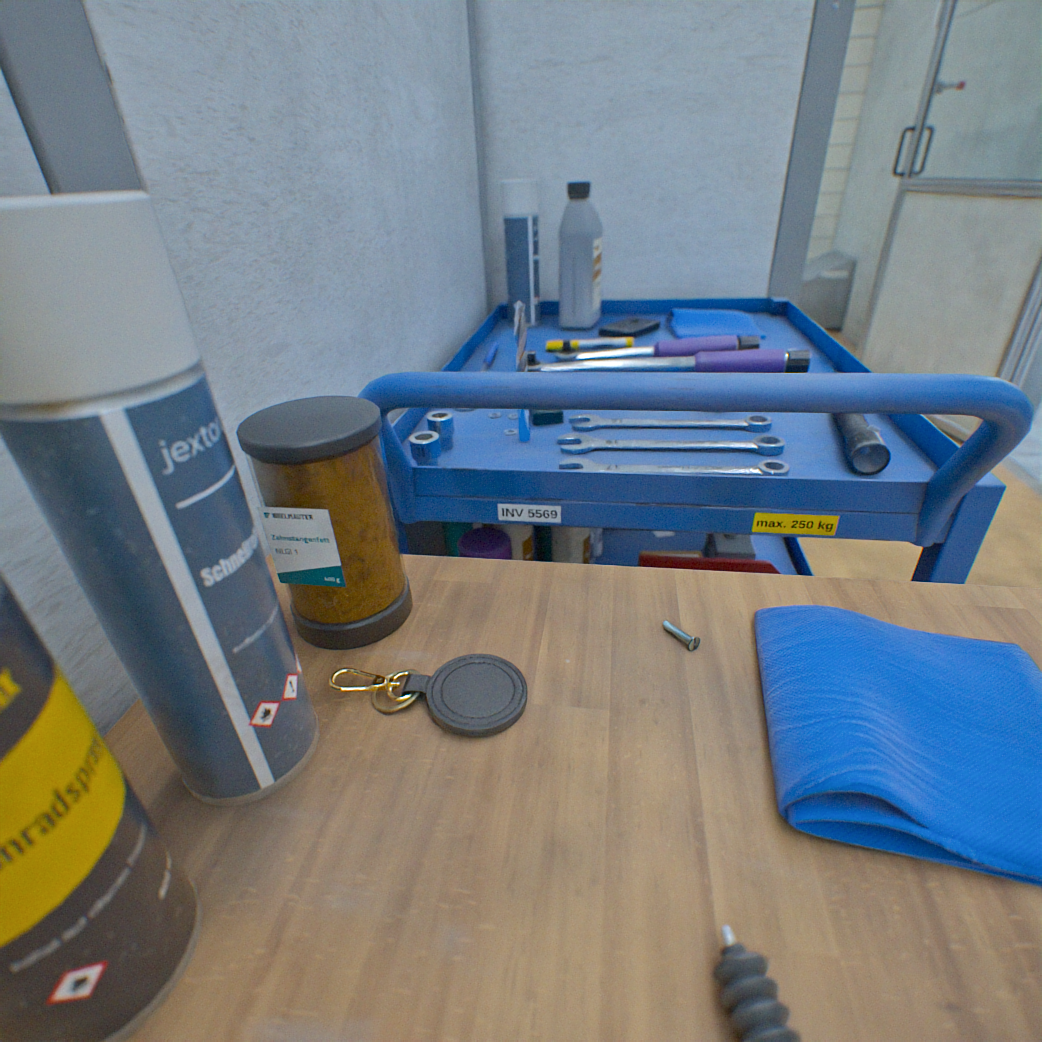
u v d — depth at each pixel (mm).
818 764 251
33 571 277
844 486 501
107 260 168
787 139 1032
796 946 216
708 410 414
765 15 953
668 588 398
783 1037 179
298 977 214
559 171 1110
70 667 298
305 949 222
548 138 1085
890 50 3573
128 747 305
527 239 1065
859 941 216
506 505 562
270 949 222
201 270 378
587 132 1071
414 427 718
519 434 668
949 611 366
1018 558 1833
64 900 169
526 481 545
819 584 395
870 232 3745
